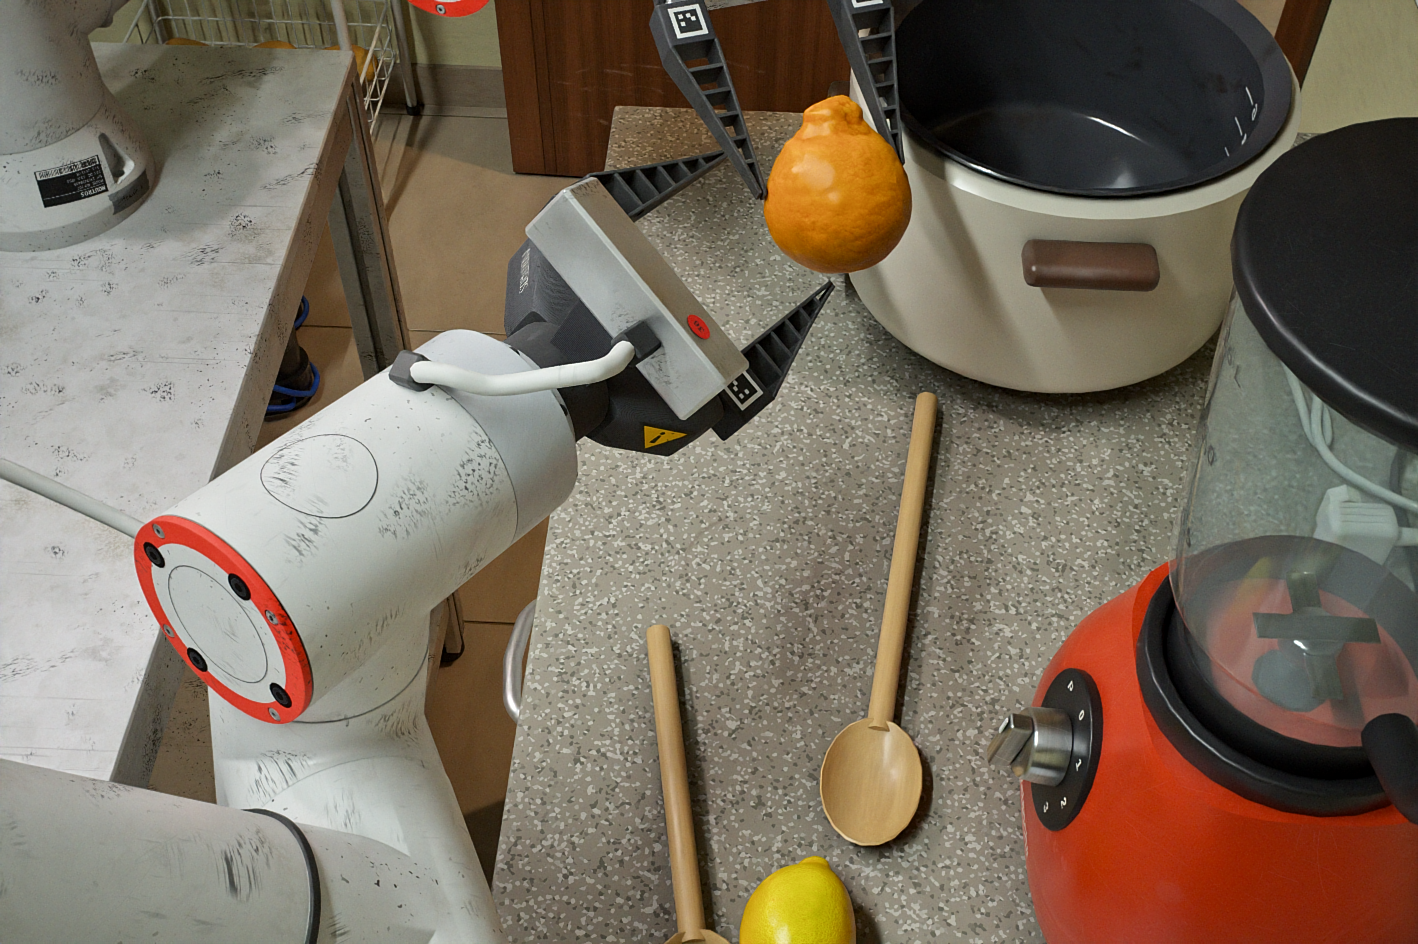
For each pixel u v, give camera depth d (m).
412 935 0.515
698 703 0.822
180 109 1.222
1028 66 1.020
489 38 2.474
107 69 1.255
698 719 0.816
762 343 0.693
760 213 1.075
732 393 0.659
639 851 0.768
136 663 0.892
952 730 0.813
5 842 0.407
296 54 1.270
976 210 0.840
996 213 0.835
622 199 0.681
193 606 0.520
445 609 1.761
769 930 0.692
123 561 0.938
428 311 2.254
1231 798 0.620
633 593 0.868
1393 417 0.446
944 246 0.872
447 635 1.823
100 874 0.427
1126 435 0.946
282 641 0.495
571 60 2.279
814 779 0.794
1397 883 0.630
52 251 1.115
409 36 2.480
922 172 0.849
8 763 0.434
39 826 0.418
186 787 1.475
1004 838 0.773
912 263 0.900
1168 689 0.633
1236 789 0.619
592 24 2.230
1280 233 0.493
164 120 1.213
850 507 0.908
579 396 0.603
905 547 0.870
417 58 2.510
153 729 0.906
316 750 0.561
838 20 0.795
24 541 0.948
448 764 1.779
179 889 0.446
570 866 0.762
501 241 2.352
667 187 0.696
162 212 1.143
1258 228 0.495
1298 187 0.508
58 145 1.082
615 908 0.749
